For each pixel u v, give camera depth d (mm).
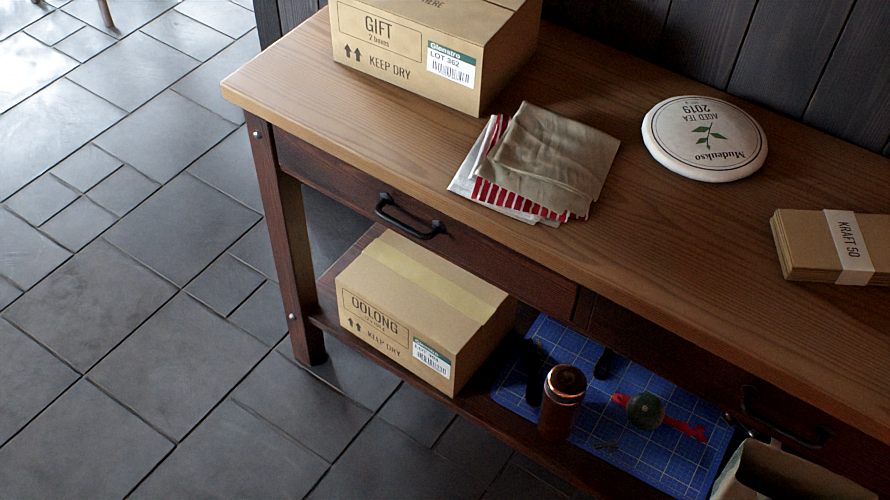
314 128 1252
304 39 1393
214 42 2693
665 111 1264
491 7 1234
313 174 1377
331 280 1839
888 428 955
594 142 1227
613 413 1640
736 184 1198
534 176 1174
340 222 2205
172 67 2605
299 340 1851
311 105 1285
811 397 994
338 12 1279
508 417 1632
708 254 1111
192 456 1767
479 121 1271
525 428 1617
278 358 1929
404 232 1338
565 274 1117
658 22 1330
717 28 1276
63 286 2046
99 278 2065
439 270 1659
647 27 1347
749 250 1117
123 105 2484
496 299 1617
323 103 1289
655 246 1118
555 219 1140
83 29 2720
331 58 1362
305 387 1881
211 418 1826
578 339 1751
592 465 1571
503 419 1629
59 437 1787
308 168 1374
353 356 1938
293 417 1832
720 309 1053
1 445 1772
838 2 1146
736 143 1217
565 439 1596
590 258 1101
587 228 1136
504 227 1134
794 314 1051
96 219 2190
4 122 2423
